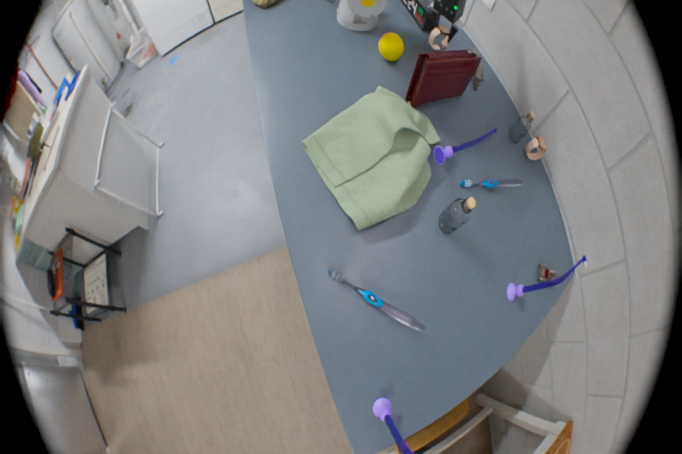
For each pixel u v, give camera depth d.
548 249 0.414
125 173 1.011
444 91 0.457
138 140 1.194
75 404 0.512
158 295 1.108
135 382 0.930
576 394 0.327
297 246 0.407
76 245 0.796
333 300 0.386
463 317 0.379
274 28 0.562
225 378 1.021
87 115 0.610
